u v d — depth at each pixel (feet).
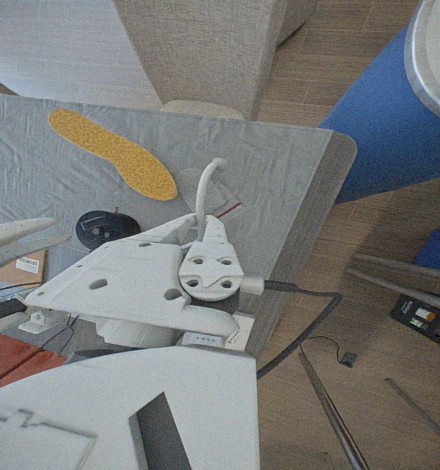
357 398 3.426
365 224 2.952
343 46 2.648
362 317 3.184
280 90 2.876
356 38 2.607
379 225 2.918
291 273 0.897
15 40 3.553
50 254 1.150
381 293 3.069
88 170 1.007
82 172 1.016
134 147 0.746
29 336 1.299
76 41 3.341
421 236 2.838
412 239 2.866
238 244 0.920
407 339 3.107
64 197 1.063
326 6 2.612
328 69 2.722
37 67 3.558
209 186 0.871
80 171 1.017
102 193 1.014
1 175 1.120
